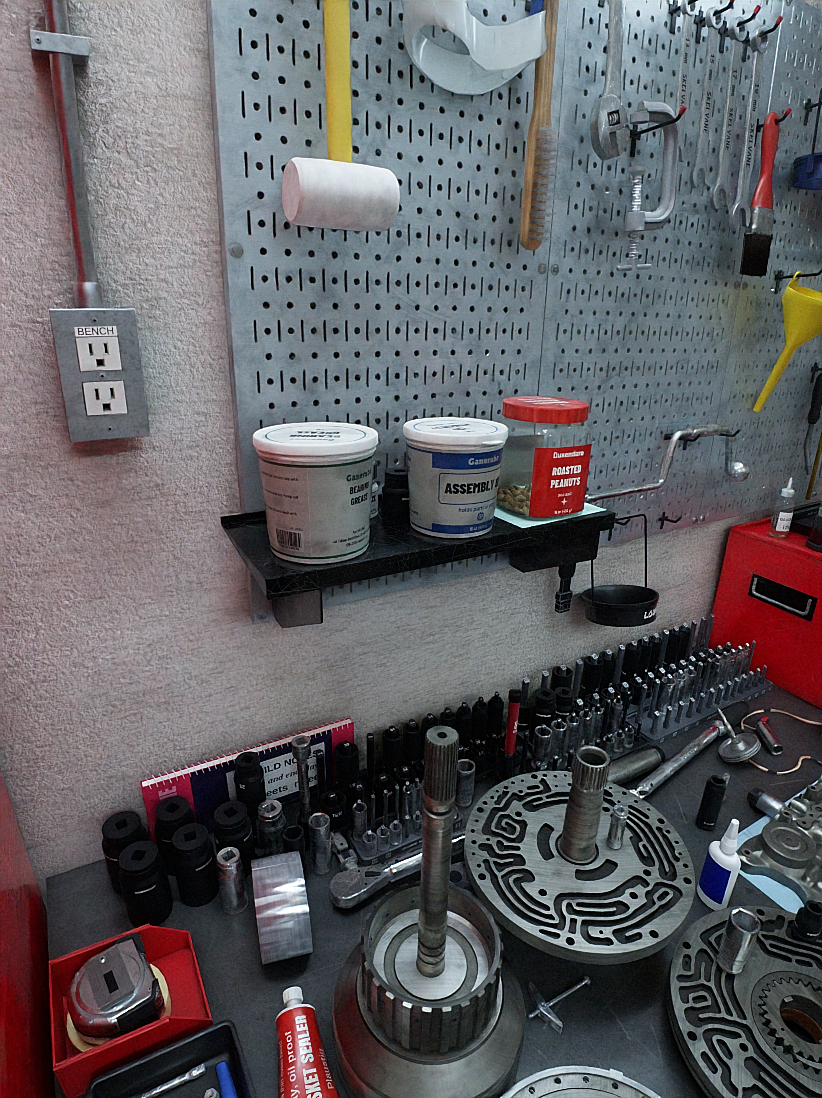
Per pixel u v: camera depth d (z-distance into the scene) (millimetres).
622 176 772
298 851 655
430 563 610
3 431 553
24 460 569
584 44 685
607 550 1025
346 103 536
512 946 650
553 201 736
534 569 847
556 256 763
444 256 690
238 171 561
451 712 895
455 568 849
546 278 767
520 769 893
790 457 1215
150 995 532
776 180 914
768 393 1036
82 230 514
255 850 765
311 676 814
